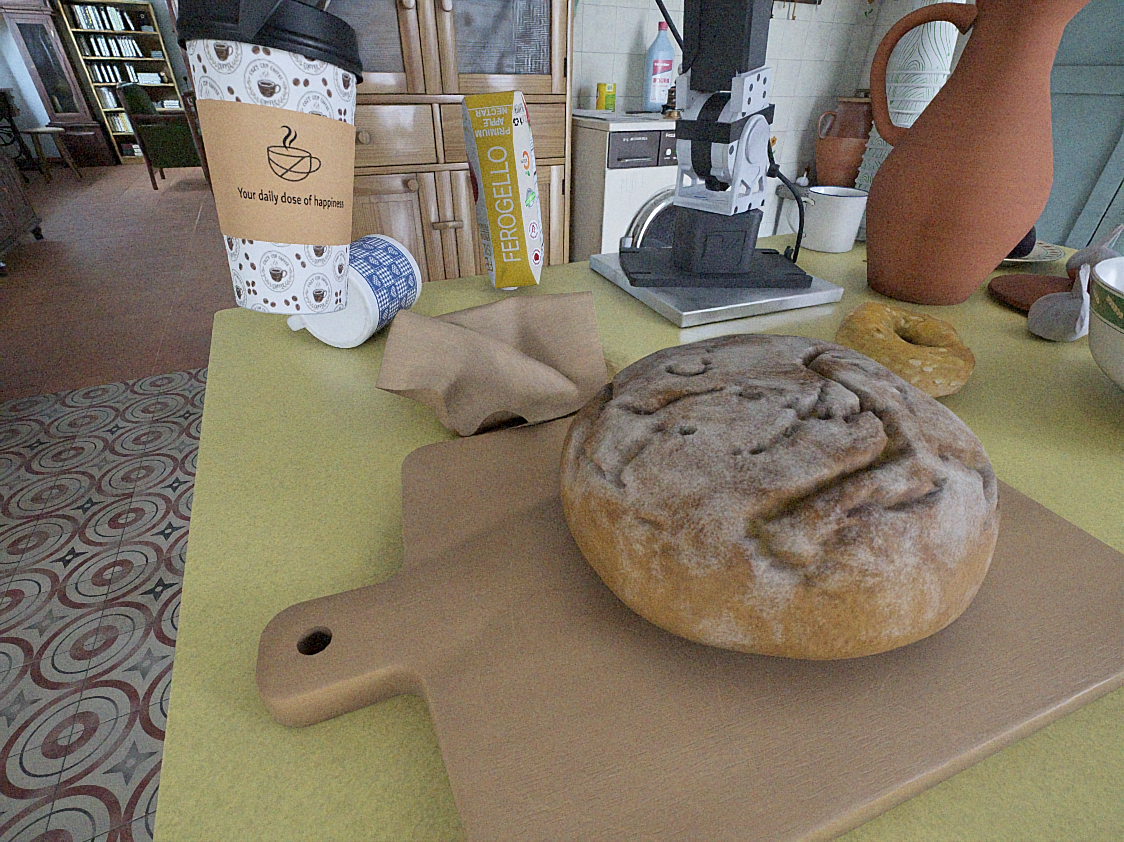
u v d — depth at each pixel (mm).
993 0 494
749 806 171
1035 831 186
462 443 336
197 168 6125
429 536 269
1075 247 1811
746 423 205
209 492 327
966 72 526
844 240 785
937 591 191
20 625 1108
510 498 294
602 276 688
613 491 210
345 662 211
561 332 448
